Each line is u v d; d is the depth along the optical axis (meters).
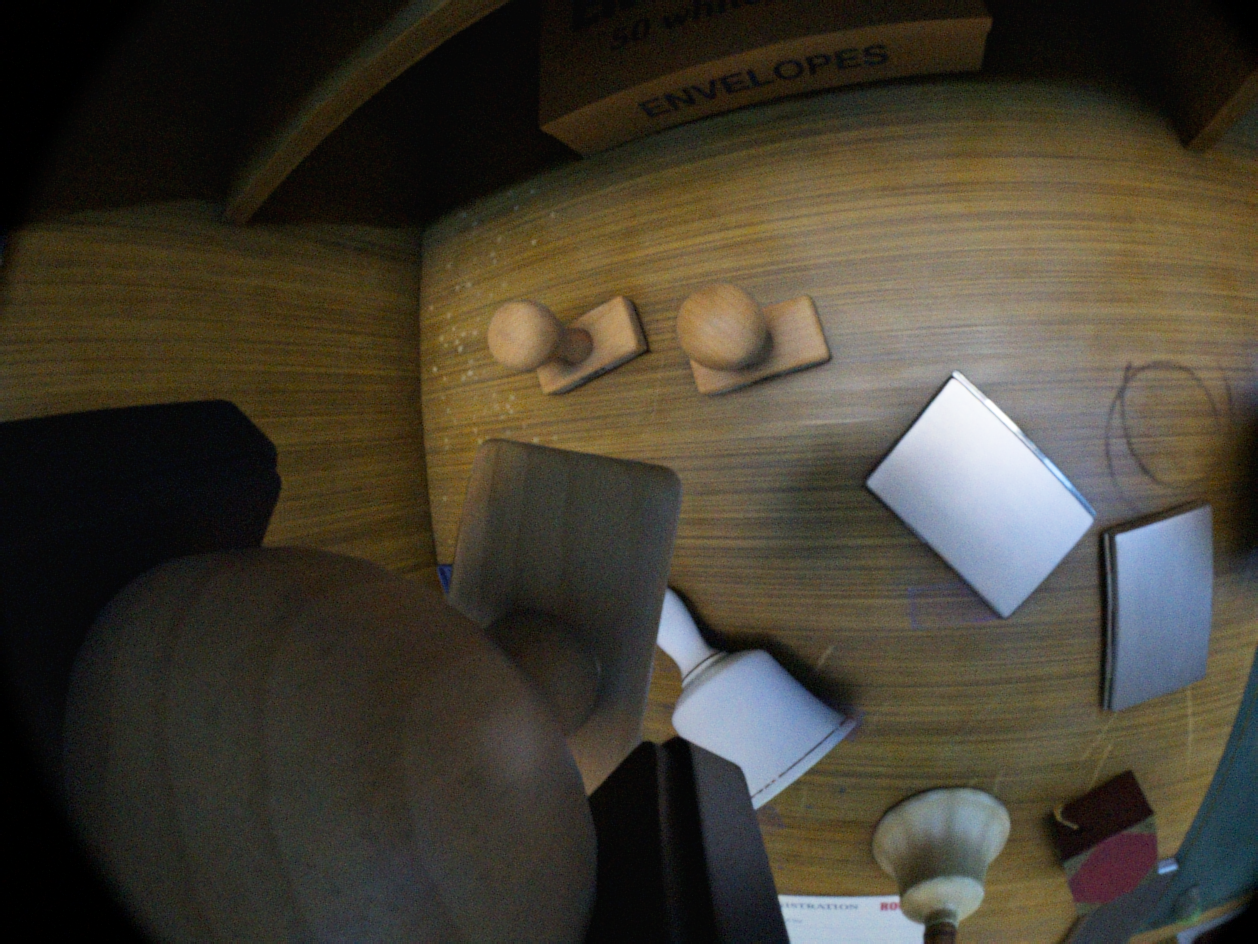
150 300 0.142
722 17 0.176
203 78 0.131
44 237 0.071
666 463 0.257
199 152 0.148
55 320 0.089
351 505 0.270
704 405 0.247
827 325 0.220
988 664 0.201
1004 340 0.189
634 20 0.193
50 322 0.086
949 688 0.209
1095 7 0.129
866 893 0.230
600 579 0.063
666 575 0.066
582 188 0.263
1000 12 0.157
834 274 0.216
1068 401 0.179
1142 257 0.154
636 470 0.066
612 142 0.248
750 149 0.224
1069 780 0.182
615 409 0.266
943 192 0.191
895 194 0.200
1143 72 0.128
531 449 0.067
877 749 0.225
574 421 0.277
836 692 0.232
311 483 0.243
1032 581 0.182
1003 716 0.198
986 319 0.191
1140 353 0.161
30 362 0.078
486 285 0.296
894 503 0.205
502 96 0.283
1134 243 0.154
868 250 0.209
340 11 0.126
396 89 0.272
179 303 0.159
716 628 0.255
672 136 0.239
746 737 0.183
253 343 0.205
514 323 0.197
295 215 0.220
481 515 0.065
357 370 0.275
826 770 0.237
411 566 0.311
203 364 0.177
